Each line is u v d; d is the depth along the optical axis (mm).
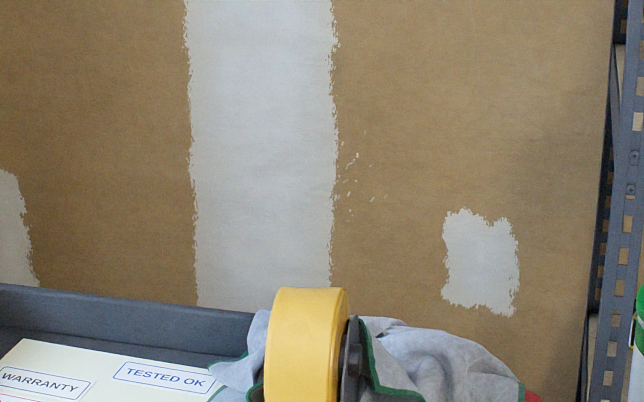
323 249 1803
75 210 1884
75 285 1940
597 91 1608
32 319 1065
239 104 1746
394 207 1749
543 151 1661
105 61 1771
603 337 1236
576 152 1649
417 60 1655
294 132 1742
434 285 1782
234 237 1833
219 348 1026
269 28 1689
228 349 1025
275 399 780
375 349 850
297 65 1701
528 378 1804
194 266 1870
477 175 1699
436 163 1707
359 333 874
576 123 1633
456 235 1742
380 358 847
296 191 1777
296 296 799
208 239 1845
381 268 1792
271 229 1812
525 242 1720
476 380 922
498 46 1619
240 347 1021
